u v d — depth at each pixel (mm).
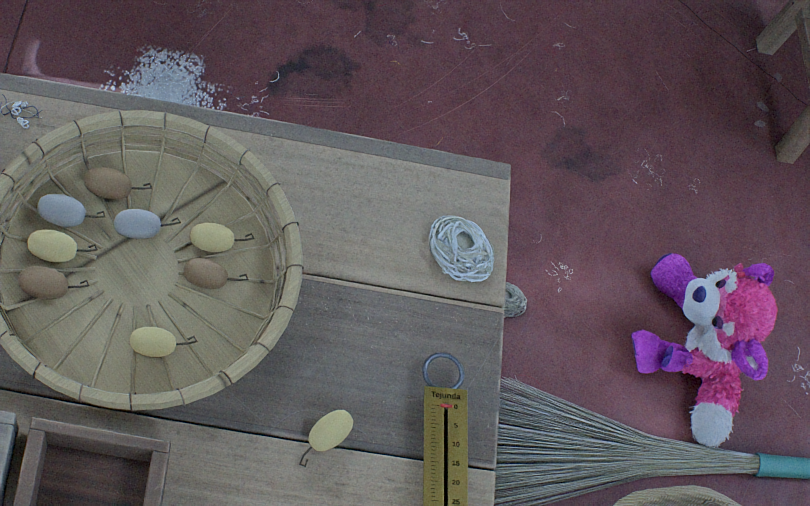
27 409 1176
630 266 2244
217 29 2312
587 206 2287
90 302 1238
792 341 2239
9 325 1214
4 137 1314
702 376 2099
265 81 2276
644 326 2189
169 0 2323
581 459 2016
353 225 1350
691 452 2054
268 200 1343
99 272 1256
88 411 1189
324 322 1288
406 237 1356
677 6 2588
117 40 2256
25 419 1171
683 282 2183
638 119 2413
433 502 1192
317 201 1355
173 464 1182
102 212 1270
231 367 1189
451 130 2307
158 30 2285
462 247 1340
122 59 2238
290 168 1368
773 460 2068
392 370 1278
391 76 2339
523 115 2358
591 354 2140
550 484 2009
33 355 1174
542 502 1970
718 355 2033
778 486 2088
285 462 1206
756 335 1996
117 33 2263
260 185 1350
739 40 2579
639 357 2097
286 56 2313
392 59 2359
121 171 1317
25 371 1195
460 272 1343
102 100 1362
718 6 2616
